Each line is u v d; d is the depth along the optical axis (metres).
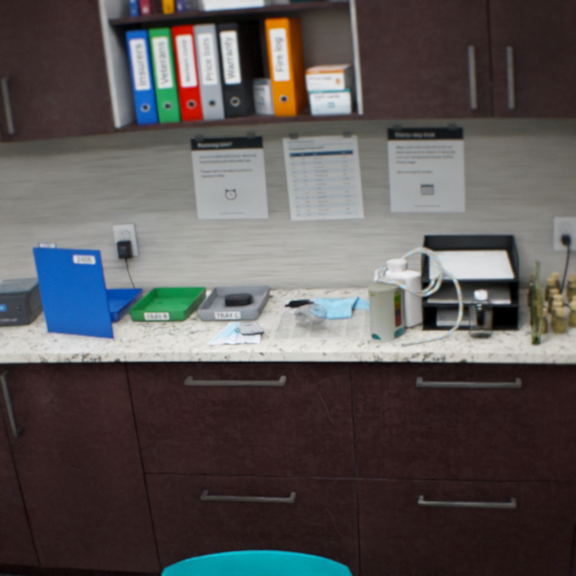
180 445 2.845
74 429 2.889
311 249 3.054
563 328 2.584
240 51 2.525
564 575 2.812
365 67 2.440
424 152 2.833
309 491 2.838
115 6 2.576
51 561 3.159
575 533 2.737
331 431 2.729
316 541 2.918
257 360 2.644
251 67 2.641
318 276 3.094
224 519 2.943
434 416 2.645
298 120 2.565
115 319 2.944
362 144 2.858
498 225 2.898
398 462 2.736
